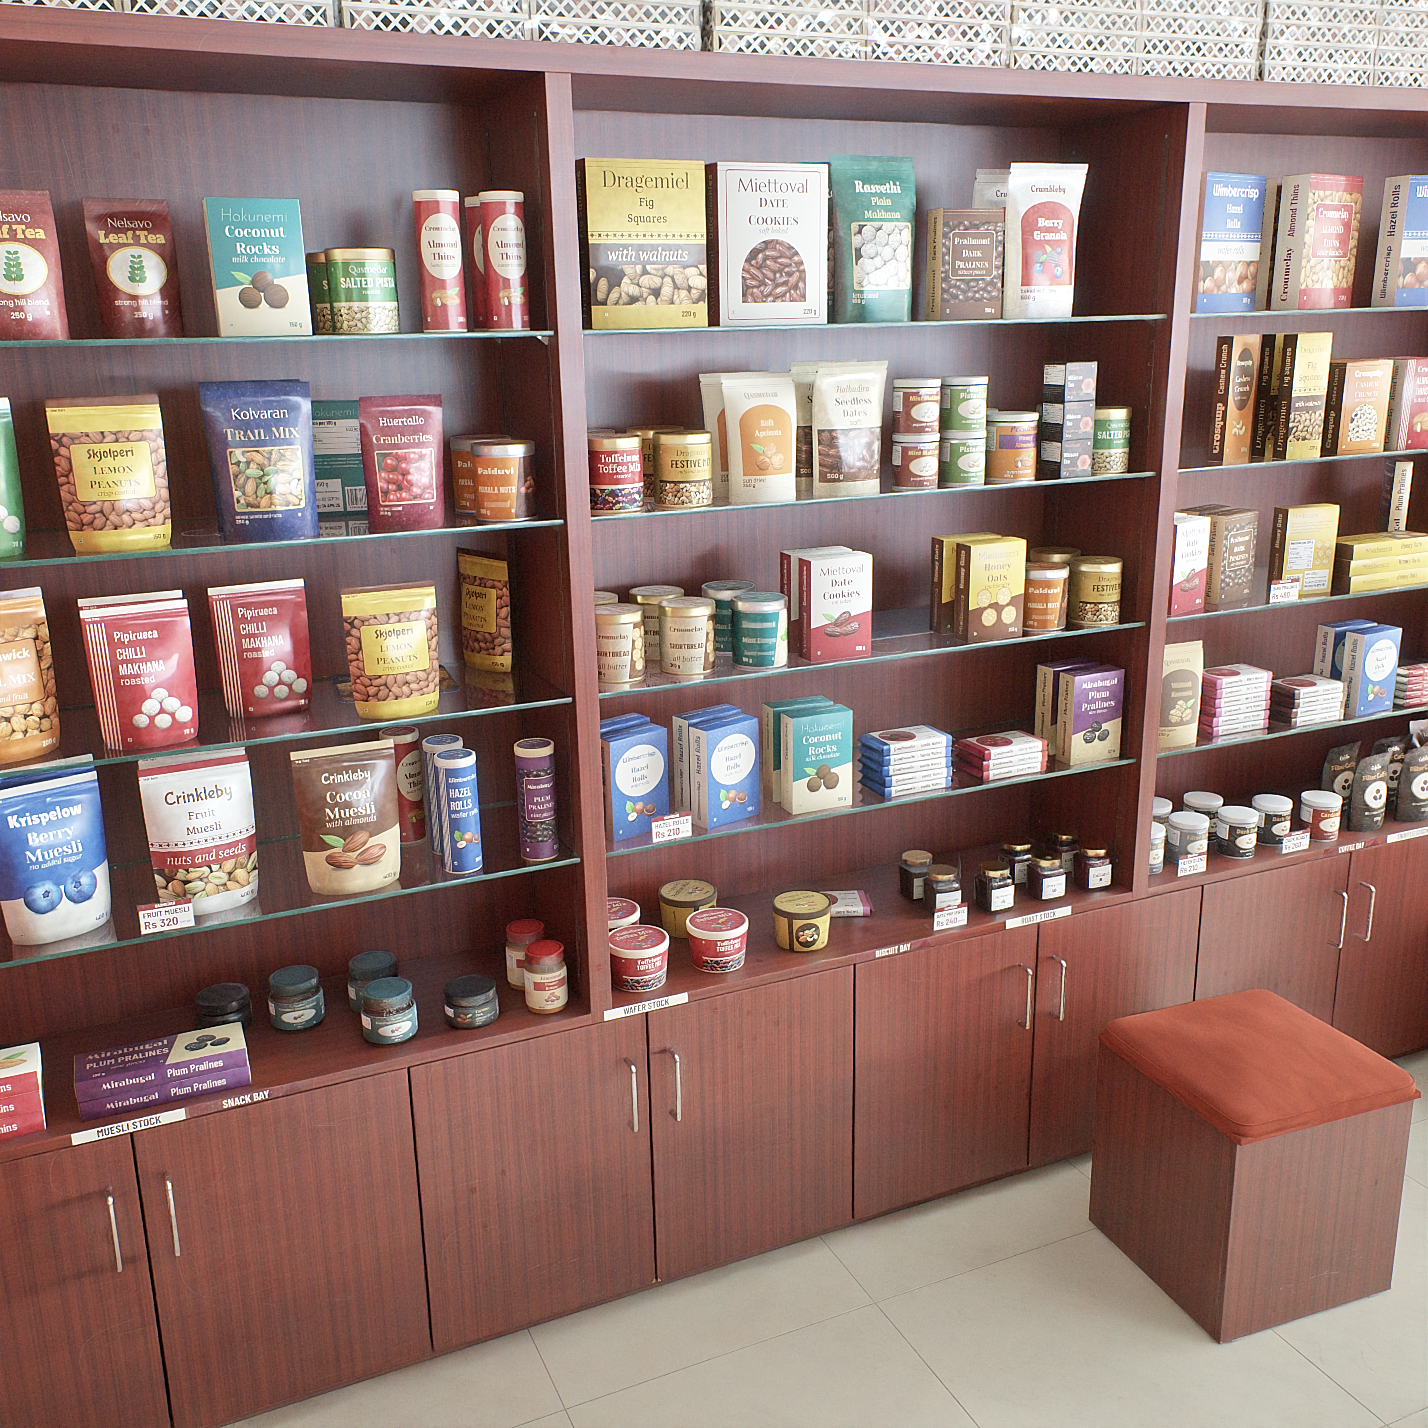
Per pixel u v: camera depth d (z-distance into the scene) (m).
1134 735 2.873
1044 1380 2.491
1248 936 3.122
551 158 2.085
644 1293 2.726
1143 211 2.659
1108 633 2.904
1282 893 3.133
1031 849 3.182
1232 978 3.134
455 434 2.483
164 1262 2.260
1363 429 2.930
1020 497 3.015
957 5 2.318
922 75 2.297
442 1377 2.525
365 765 2.254
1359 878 3.226
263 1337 2.364
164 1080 2.211
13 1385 2.208
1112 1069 2.765
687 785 2.577
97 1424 2.281
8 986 2.402
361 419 2.127
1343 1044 2.664
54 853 2.098
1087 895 2.929
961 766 2.803
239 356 2.307
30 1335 2.199
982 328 2.874
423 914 2.681
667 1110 2.591
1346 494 3.405
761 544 2.786
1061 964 2.867
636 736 2.454
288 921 2.575
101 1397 2.272
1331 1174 2.557
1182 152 2.552
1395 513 3.254
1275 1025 2.725
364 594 2.180
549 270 2.149
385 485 2.144
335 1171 2.344
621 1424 2.411
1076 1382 2.486
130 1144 2.189
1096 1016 2.989
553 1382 2.508
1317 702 3.068
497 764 2.669
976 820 3.183
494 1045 2.409
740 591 2.570
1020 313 2.538
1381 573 3.056
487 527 2.193
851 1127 2.784
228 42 1.877
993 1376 2.502
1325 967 3.253
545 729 2.499
